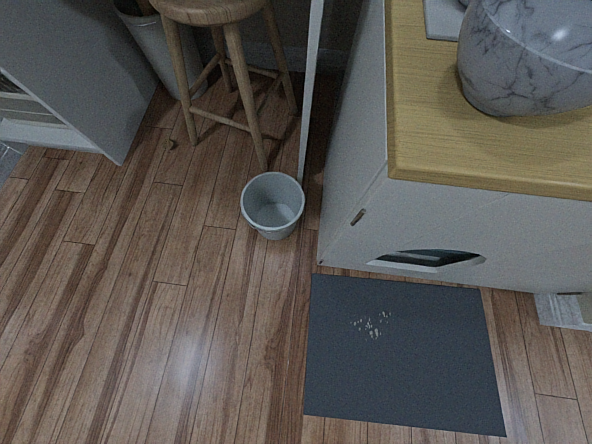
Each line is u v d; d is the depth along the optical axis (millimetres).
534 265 404
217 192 798
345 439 570
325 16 806
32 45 528
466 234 308
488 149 187
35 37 532
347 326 652
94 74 685
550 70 133
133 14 751
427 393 599
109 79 737
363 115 320
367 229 340
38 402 592
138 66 850
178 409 589
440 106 202
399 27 238
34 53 534
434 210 254
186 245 734
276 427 577
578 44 184
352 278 697
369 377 610
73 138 752
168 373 615
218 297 681
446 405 590
